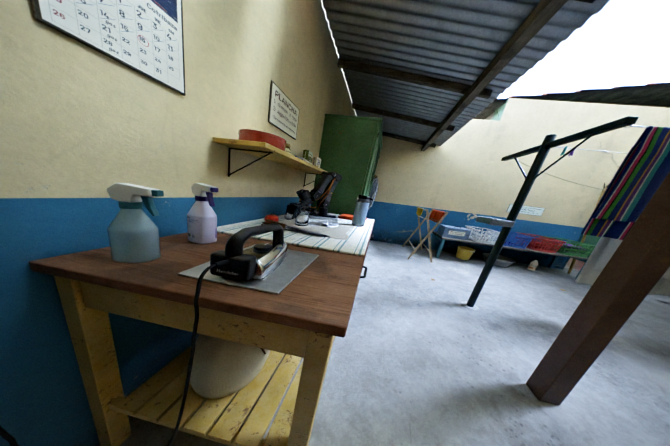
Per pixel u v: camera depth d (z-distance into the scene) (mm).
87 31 370
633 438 784
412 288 1880
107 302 413
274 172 1118
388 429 711
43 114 351
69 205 408
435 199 3325
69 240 421
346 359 986
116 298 405
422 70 1481
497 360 1105
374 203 3502
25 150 343
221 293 346
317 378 364
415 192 3345
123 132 460
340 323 306
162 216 592
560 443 734
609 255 1387
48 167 371
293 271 461
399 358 1034
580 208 3034
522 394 915
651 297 2467
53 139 368
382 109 2315
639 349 1369
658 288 1480
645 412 902
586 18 885
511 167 3030
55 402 467
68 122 380
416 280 2082
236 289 365
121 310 413
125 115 456
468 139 3018
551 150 2894
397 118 2343
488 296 1912
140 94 472
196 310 319
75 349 460
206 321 383
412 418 756
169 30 488
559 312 1766
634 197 964
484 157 3049
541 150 1300
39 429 452
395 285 1899
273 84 909
